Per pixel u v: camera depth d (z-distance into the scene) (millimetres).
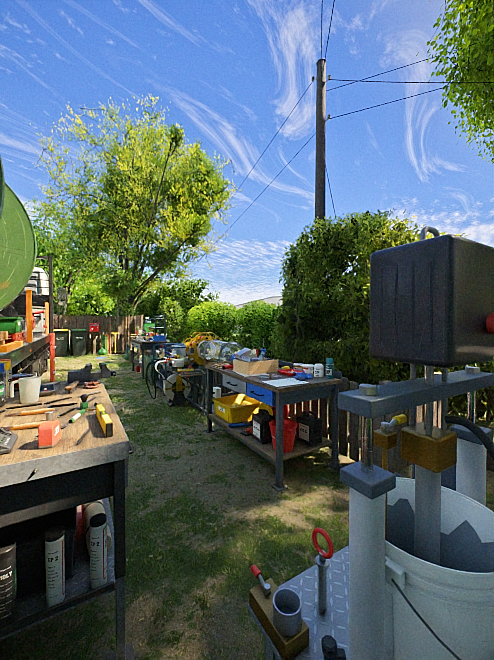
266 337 9196
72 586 1023
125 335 11986
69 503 951
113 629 1119
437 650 503
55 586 948
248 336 10257
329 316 4873
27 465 852
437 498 602
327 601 802
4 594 881
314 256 5260
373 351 628
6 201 3765
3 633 860
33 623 902
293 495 2002
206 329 10087
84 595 968
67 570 1043
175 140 9568
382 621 500
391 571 524
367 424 507
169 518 1768
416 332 548
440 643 500
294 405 3077
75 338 10472
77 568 1098
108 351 11462
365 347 3729
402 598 532
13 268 3813
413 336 553
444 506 723
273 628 692
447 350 505
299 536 1596
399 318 577
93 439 1005
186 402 4262
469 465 708
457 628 490
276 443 2102
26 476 852
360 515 497
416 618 517
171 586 1315
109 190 13558
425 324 534
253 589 789
